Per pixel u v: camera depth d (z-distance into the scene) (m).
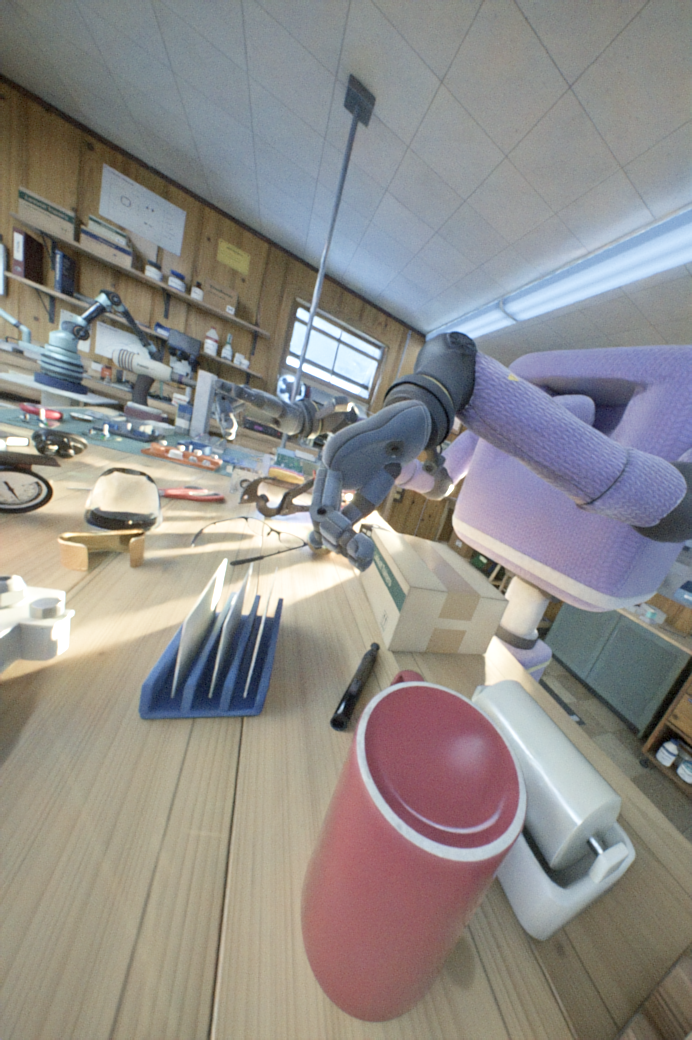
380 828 0.104
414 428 0.236
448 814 0.113
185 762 0.182
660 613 2.021
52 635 0.201
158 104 1.499
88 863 0.135
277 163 1.596
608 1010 0.146
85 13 1.201
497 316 2.139
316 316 2.746
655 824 0.253
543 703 0.354
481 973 0.144
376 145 1.308
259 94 1.271
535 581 0.584
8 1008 0.101
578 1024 0.139
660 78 0.833
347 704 0.248
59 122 1.804
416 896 0.103
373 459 0.243
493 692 0.236
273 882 0.148
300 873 0.154
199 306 2.277
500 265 1.747
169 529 0.439
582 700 2.014
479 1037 0.127
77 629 0.240
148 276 2.037
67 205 1.919
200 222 2.181
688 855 0.236
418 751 0.134
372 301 2.770
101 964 0.114
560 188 1.211
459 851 0.102
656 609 2.070
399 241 1.852
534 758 0.193
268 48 1.095
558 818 0.169
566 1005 0.143
